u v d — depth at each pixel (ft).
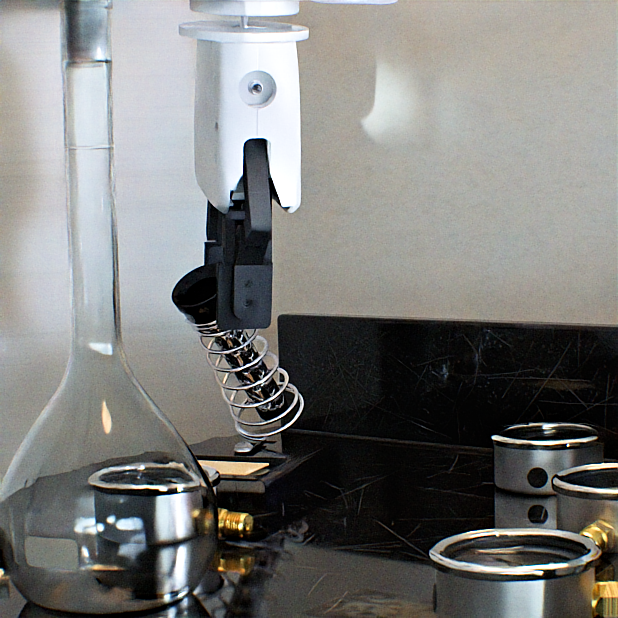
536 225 3.234
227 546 2.478
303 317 3.570
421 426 3.375
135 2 3.617
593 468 2.504
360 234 3.536
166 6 3.641
